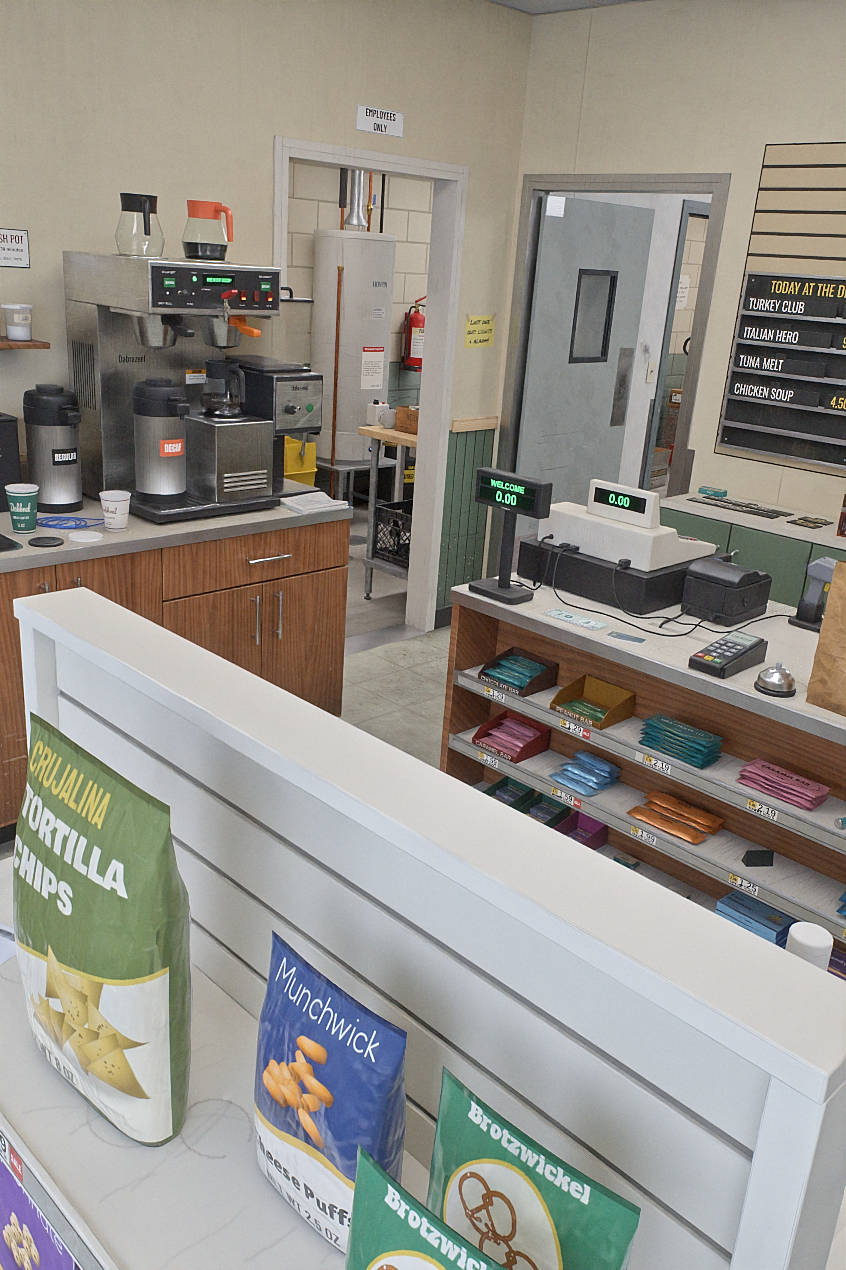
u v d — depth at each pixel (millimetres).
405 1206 564
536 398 5051
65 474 3267
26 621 1087
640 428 5996
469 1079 765
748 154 3982
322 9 3806
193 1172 805
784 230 3940
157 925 755
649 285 5664
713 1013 564
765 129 3920
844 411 3859
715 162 4078
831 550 3687
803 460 4022
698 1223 638
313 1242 756
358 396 6684
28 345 3199
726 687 2243
